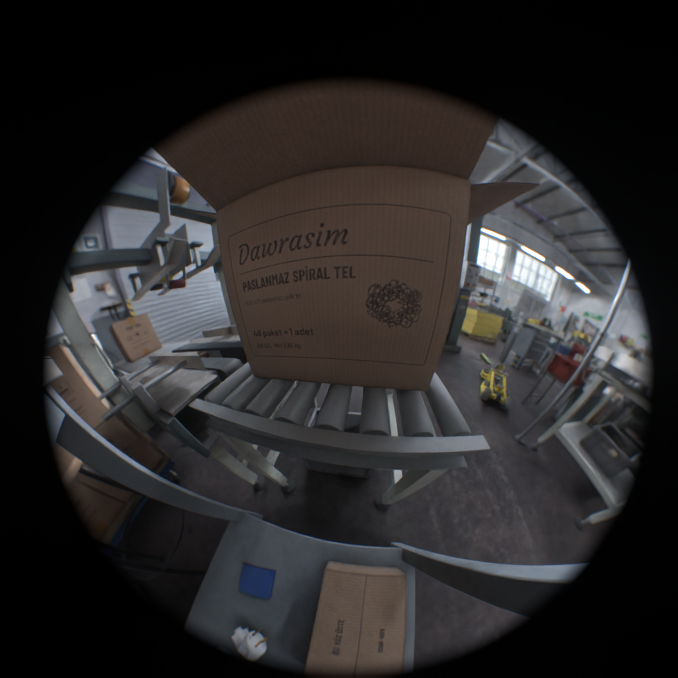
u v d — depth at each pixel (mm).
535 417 778
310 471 644
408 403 239
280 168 70
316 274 168
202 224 1093
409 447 167
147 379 292
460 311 1784
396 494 322
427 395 290
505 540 234
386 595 121
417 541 348
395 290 169
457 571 79
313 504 503
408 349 215
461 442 163
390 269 153
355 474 621
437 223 106
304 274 169
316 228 130
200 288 1552
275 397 265
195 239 1119
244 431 250
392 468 201
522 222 2035
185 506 148
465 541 298
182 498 148
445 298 160
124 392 191
